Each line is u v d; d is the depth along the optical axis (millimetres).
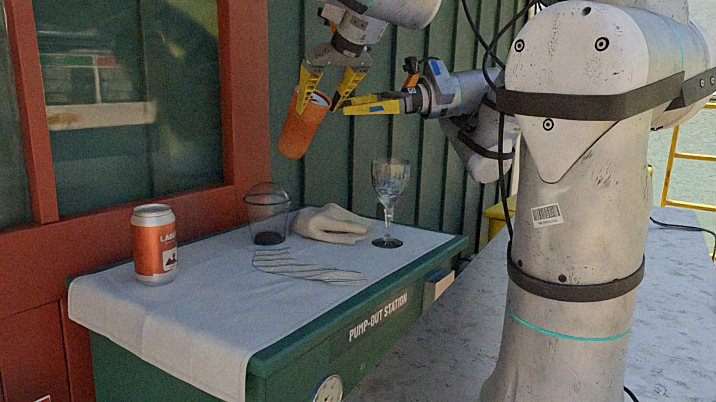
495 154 1160
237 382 668
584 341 509
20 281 889
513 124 1119
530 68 480
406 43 1958
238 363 664
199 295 827
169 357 736
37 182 892
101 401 938
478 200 2863
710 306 881
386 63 1866
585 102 441
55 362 973
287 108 1476
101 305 822
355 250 1050
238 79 1210
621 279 496
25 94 855
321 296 838
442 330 770
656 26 463
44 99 880
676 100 486
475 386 637
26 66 849
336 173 1723
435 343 733
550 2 999
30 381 941
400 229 1196
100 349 904
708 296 921
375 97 1216
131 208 1037
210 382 695
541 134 480
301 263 964
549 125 472
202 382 704
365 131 1825
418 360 689
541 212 504
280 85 1438
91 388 1042
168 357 737
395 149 1981
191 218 1163
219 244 1060
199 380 707
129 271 913
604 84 430
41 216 906
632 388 644
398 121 1965
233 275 908
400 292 993
